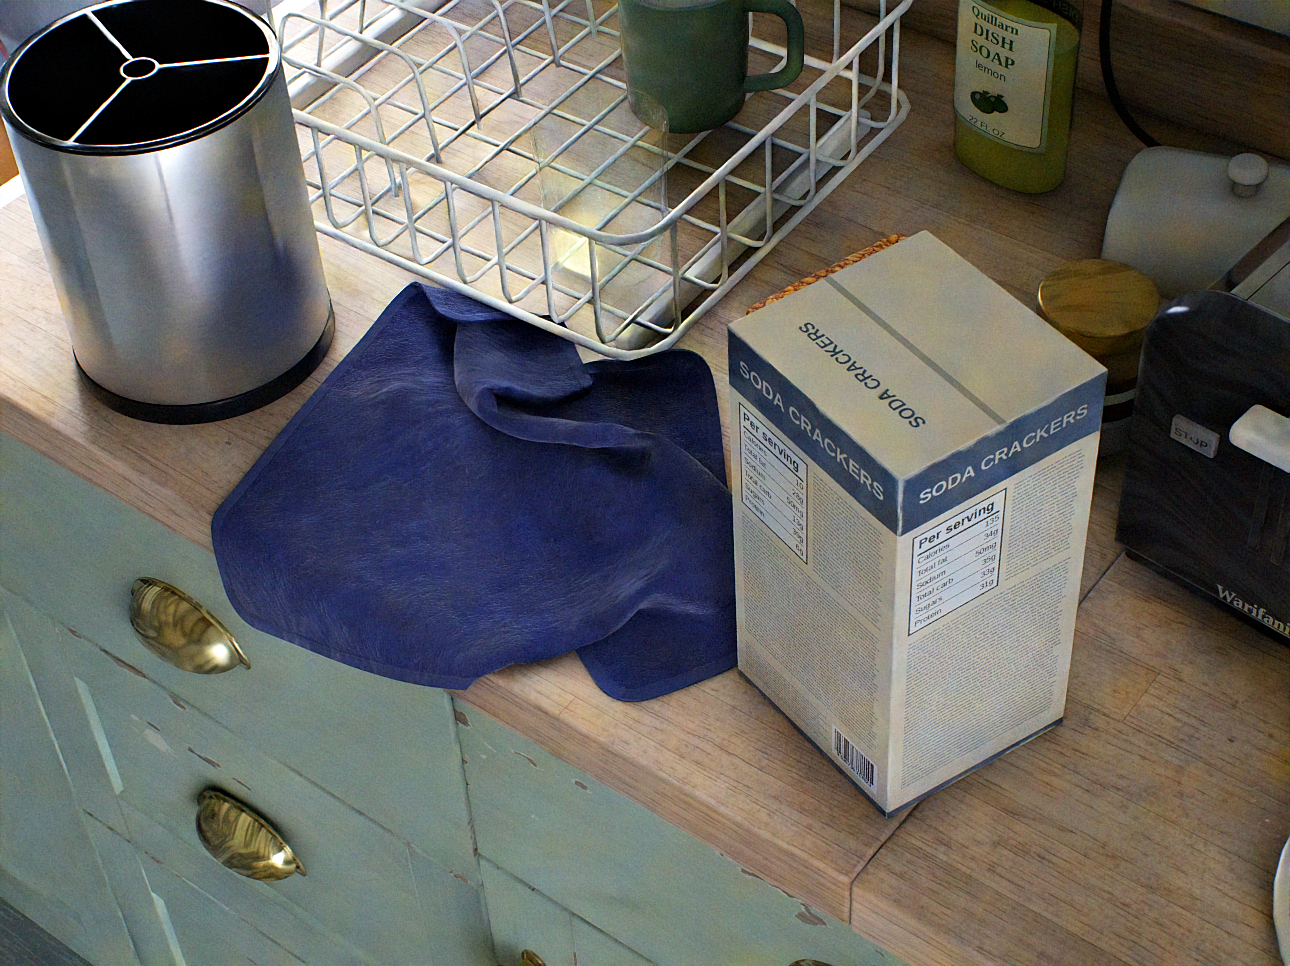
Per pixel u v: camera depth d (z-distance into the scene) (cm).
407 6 138.8
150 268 117.4
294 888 153.4
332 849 144.6
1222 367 99.8
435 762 124.6
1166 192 127.2
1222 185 127.4
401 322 130.5
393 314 131.0
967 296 94.1
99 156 112.3
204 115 119.8
